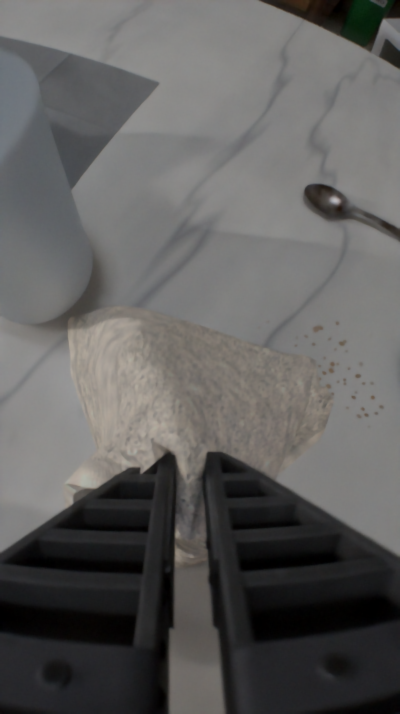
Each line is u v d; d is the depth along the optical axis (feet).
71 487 0.345
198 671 0.764
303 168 1.039
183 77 1.052
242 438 0.504
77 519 0.265
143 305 0.907
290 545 0.241
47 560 0.233
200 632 0.786
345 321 0.968
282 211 1.002
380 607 0.212
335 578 0.199
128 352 0.492
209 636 0.786
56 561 0.234
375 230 1.033
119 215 0.940
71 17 1.061
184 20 1.111
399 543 0.883
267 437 0.583
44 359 0.854
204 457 0.334
